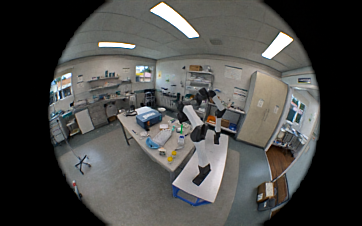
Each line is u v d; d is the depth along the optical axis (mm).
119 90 2526
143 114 1133
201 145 482
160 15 553
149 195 674
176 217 409
